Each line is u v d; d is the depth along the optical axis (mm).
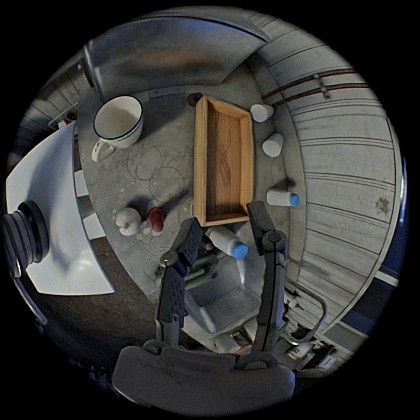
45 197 165
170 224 318
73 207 223
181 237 82
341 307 254
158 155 275
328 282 362
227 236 317
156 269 324
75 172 742
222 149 318
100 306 1006
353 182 211
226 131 313
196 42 88
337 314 268
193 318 415
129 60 86
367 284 141
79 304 853
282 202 377
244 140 326
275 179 436
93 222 906
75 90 267
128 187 262
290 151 392
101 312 1012
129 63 94
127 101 148
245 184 348
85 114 163
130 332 1227
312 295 328
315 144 297
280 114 344
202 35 68
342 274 290
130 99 143
